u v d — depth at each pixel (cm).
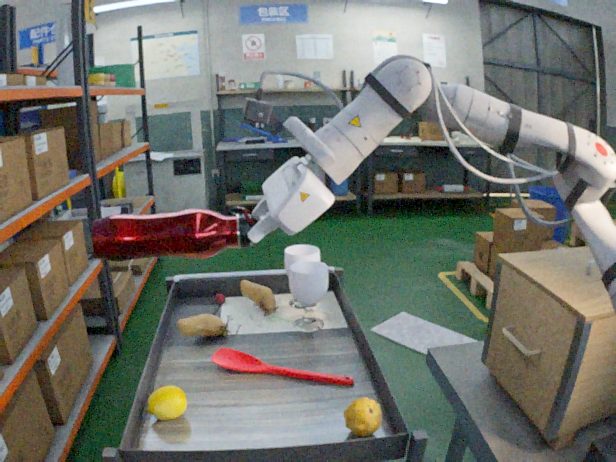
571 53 516.5
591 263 86.5
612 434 73.4
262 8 484.5
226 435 75.5
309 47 501.6
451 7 479.2
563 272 90.3
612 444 70.6
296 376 90.1
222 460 65.8
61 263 186.3
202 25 490.9
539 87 535.7
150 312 307.9
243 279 128.4
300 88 493.8
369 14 486.6
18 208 146.9
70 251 201.7
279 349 101.7
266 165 550.0
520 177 586.9
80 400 192.0
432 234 435.0
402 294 311.9
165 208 496.0
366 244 415.9
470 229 445.8
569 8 465.2
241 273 135.8
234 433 75.9
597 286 81.5
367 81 58.8
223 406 83.3
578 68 525.9
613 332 72.5
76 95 198.0
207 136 537.0
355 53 504.0
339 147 60.6
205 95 520.3
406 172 512.5
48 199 170.1
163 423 79.0
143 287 349.2
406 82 56.2
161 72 508.9
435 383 212.3
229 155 479.7
